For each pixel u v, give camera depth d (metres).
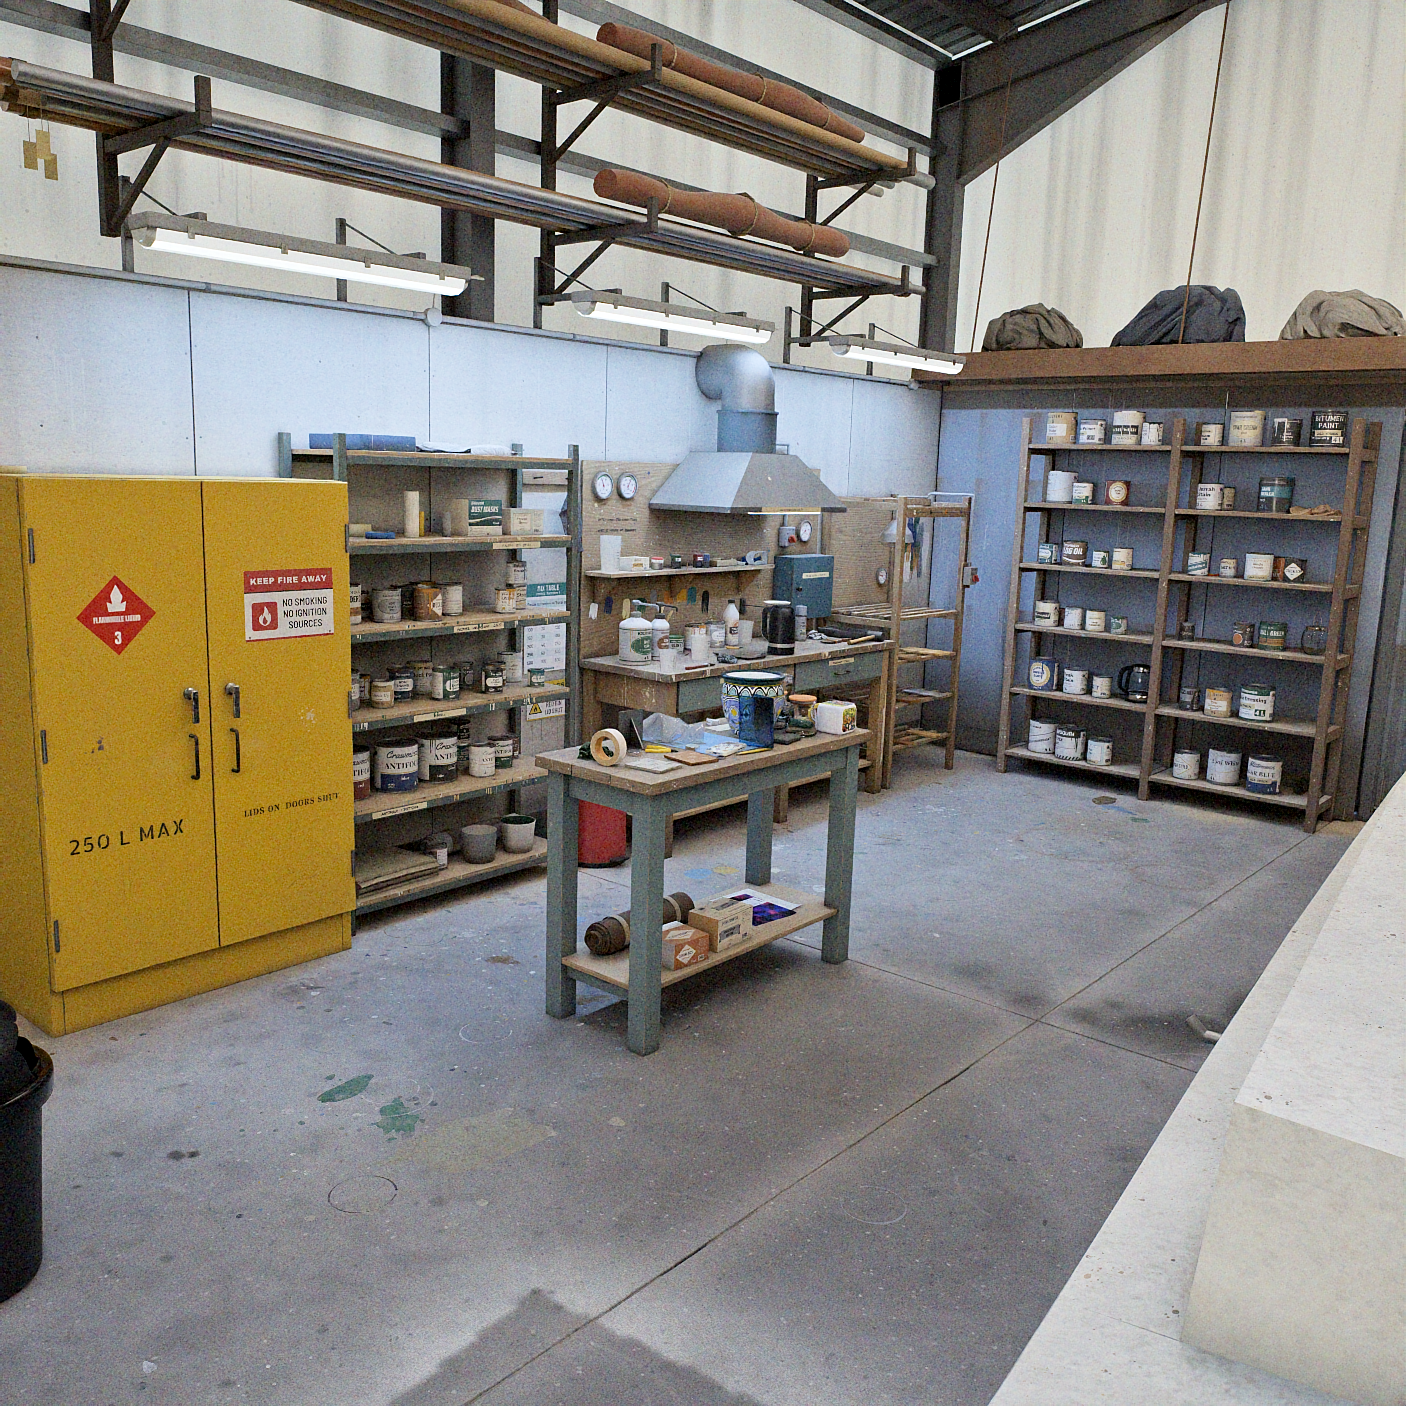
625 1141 3.471
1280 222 7.185
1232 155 7.304
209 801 4.209
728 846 6.243
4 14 4.022
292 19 4.858
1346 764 7.028
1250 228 7.291
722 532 6.842
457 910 5.226
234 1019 4.144
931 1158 3.434
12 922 4.067
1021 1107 3.730
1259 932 5.266
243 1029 4.074
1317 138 7.013
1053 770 8.116
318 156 4.384
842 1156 3.430
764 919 4.601
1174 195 7.542
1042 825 6.807
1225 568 7.050
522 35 4.866
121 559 3.871
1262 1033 0.940
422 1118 3.558
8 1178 2.678
